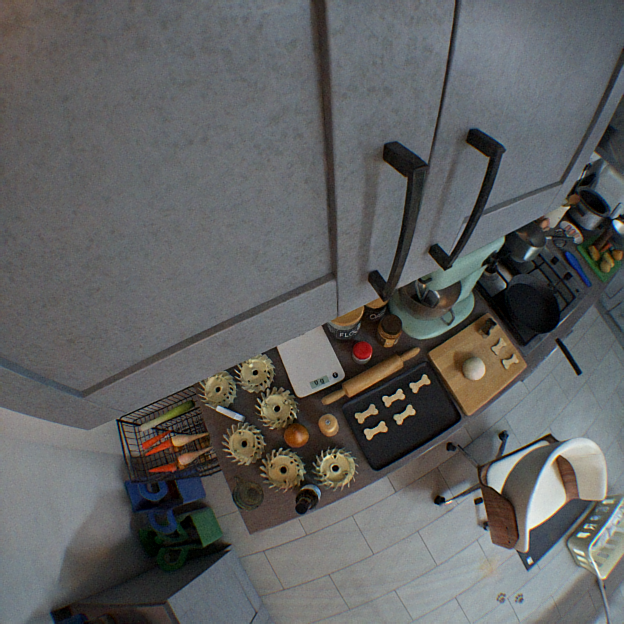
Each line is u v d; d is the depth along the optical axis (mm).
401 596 1038
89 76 68
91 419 286
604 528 845
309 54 107
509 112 188
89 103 78
